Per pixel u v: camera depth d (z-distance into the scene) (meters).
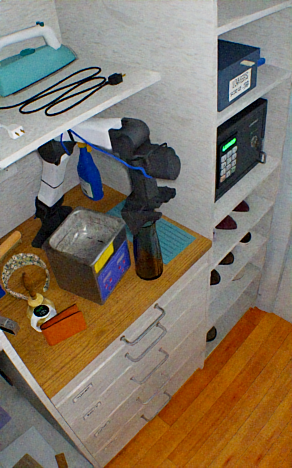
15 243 1.298
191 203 1.204
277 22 1.104
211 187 1.101
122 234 1.072
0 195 1.260
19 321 1.087
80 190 1.477
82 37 1.085
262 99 1.261
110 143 0.890
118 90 0.921
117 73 0.999
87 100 0.898
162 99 1.027
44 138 0.806
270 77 1.146
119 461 1.596
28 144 0.783
